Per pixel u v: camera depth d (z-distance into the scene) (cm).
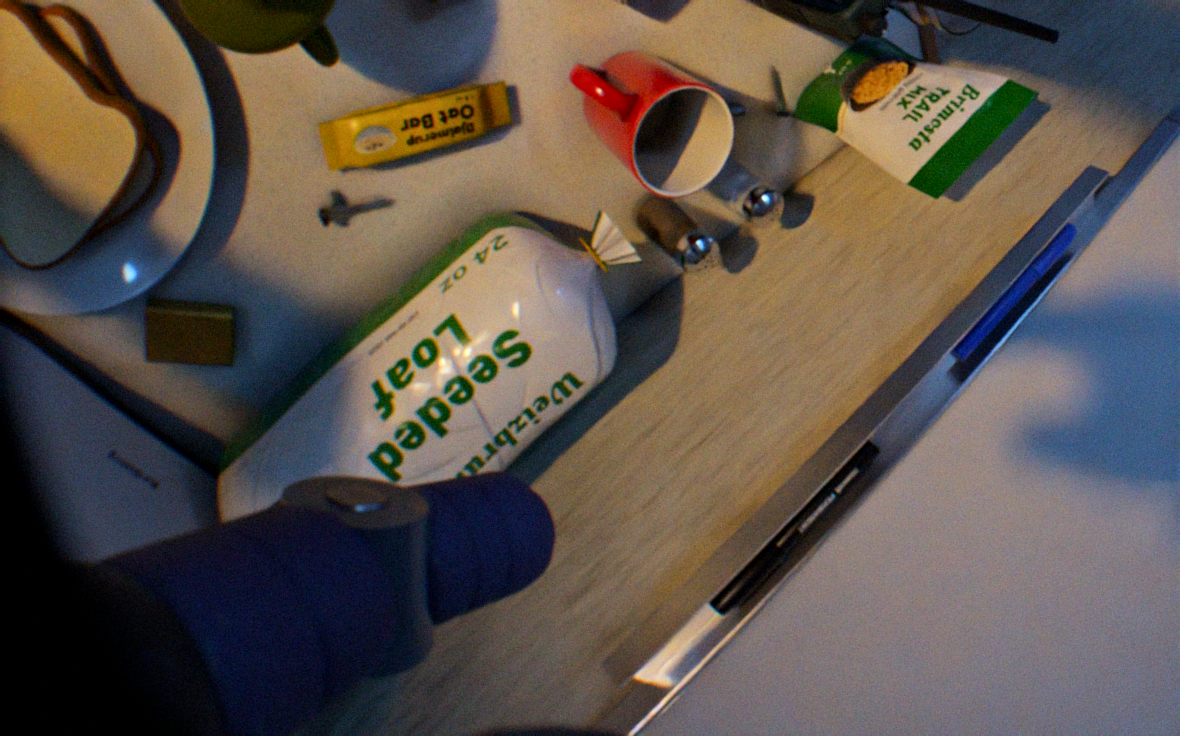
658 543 34.2
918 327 48.6
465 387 27.7
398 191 31.0
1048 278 49.6
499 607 28.7
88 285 13.5
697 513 36.2
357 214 28.8
